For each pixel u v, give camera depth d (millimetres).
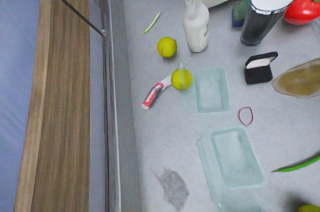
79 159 305
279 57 377
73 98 323
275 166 331
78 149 308
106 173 333
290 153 328
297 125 334
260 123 358
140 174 430
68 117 301
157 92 450
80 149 312
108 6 497
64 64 321
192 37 381
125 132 413
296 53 367
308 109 335
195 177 379
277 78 368
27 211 215
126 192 358
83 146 321
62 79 308
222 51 430
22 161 241
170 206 384
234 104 387
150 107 469
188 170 389
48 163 249
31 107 266
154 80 486
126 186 363
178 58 475
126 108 448
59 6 348
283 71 367
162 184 403
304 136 326
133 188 390
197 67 446
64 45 333
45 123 257
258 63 367
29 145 245
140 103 485
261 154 344
